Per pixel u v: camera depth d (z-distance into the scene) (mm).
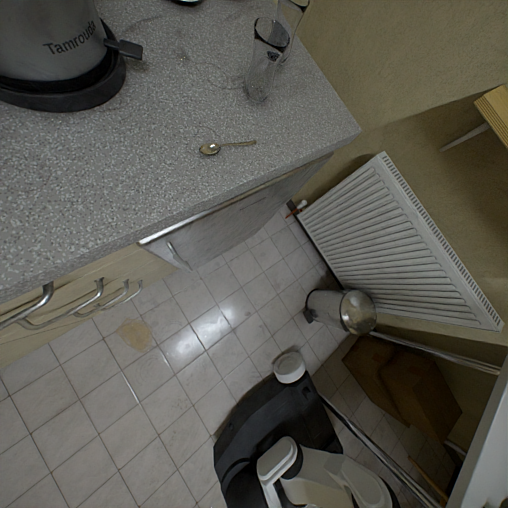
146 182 244
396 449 1191
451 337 841
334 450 882
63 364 834
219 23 355
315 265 1343
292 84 375
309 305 1200
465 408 976
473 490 464
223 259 1158
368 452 1135
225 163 286
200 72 314
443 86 500
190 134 280
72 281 345
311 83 394
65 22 185
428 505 501
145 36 298
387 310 955
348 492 594
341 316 911
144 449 845
